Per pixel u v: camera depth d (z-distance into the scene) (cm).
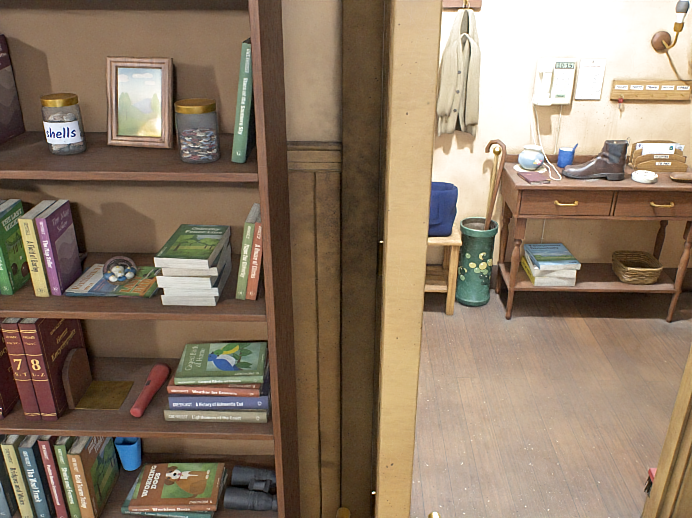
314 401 175.4
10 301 132.7
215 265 128.7
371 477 186.1
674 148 323.6
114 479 170.9
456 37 307.6
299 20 134.2
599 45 313.9
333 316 163.5
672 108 325.9
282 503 149.6
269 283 124.5
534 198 307.0
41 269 131.8
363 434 179.0
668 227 353.8
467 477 235.9
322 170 146.3
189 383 142.8
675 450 186.0
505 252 354.5
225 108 139.5
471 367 299.8
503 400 277.4
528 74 320.8
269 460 179.7
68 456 149.7
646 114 327.6
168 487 164.9
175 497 161.8
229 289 137.8
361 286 158.8
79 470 151.3
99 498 161.2
